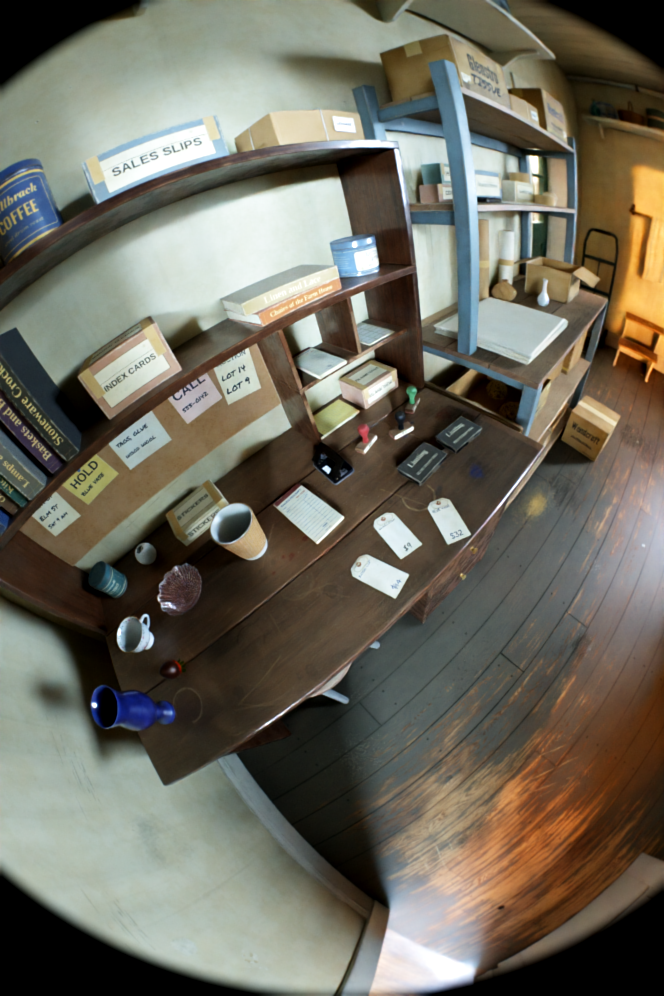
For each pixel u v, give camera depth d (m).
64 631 0.656
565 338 0.811
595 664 0.836
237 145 0.341
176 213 0.403
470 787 0.685
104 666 0.722
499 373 0.771
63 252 0.267
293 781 0.816
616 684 0.744
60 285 0.338
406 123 0.475
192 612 0.595
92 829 0.192
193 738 0.413
